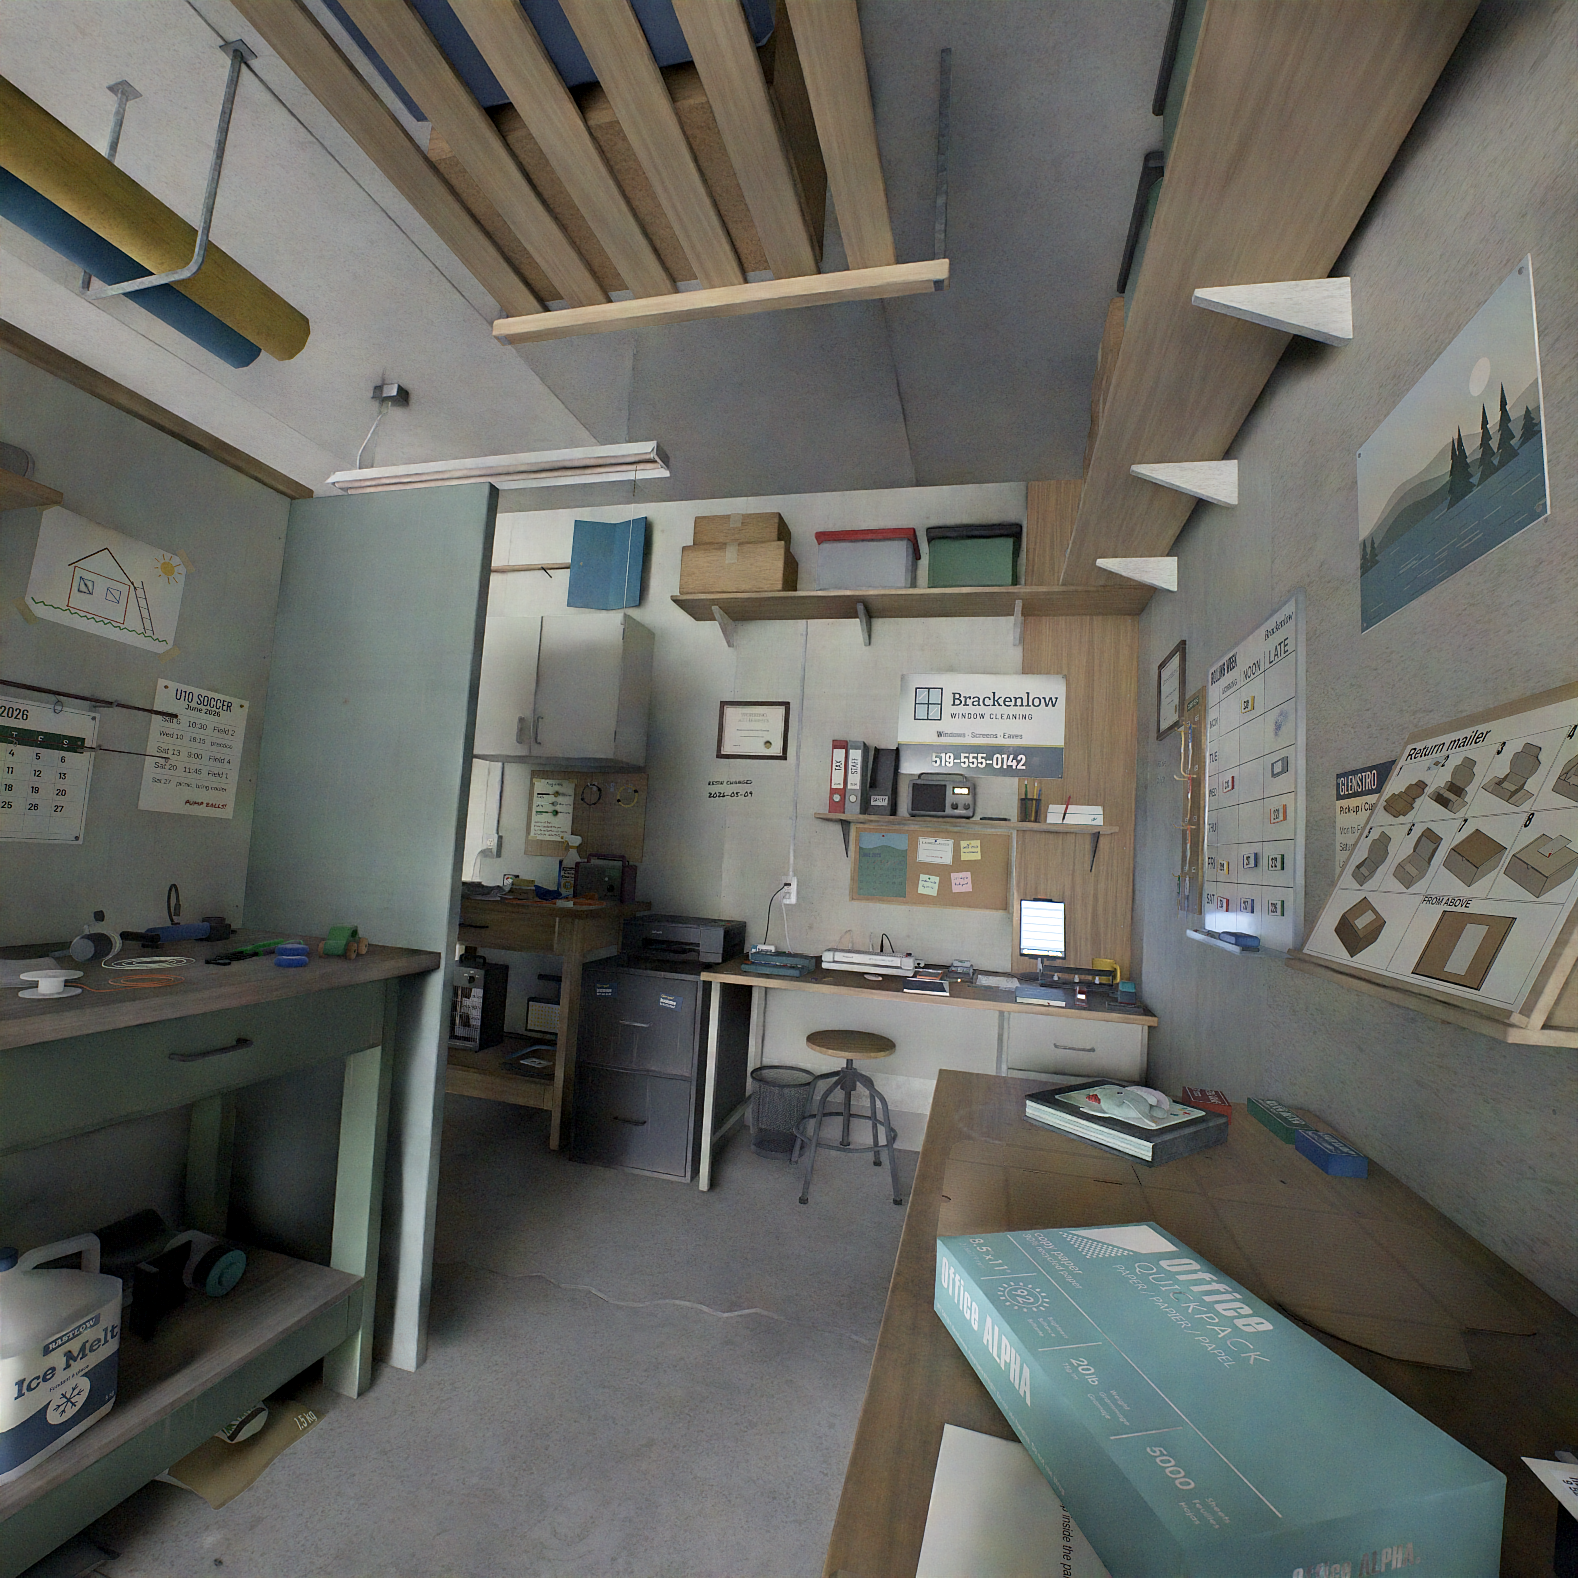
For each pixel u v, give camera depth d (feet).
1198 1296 1.840
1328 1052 3.978
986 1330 1.786
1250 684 5.357
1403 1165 3.192
